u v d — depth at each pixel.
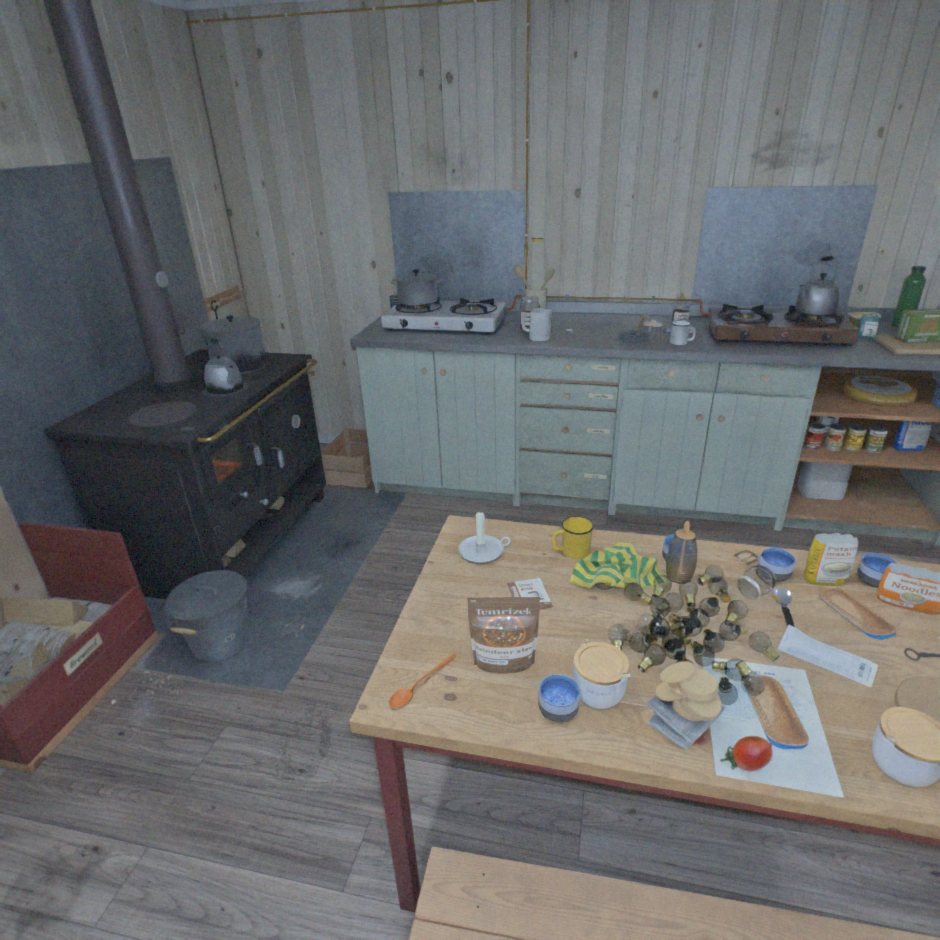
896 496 3.087
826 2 2.567
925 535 2.985
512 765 1.286
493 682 1.353
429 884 1.281
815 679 1.334
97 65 2.187
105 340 2.726
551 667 1.384
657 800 1.889
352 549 3.060
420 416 3.216
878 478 3.317
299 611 2.676
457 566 1.711
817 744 1.196
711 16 2.667
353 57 3.030
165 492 2.441
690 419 2.909
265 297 3.730
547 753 1.195
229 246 3.575
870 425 3.187
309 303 3.686
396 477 3.429
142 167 2.855
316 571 2.915
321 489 3.410
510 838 1.802
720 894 1.657
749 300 3.147
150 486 2.443
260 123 3.269
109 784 1.992
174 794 1.955
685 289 3.193
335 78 3.091
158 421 2.442
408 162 3.199
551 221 3.181
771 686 1.302
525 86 2.929
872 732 1.216
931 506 3.021
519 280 3.350
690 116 2.843
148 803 1.931
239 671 2.388
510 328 3.136
